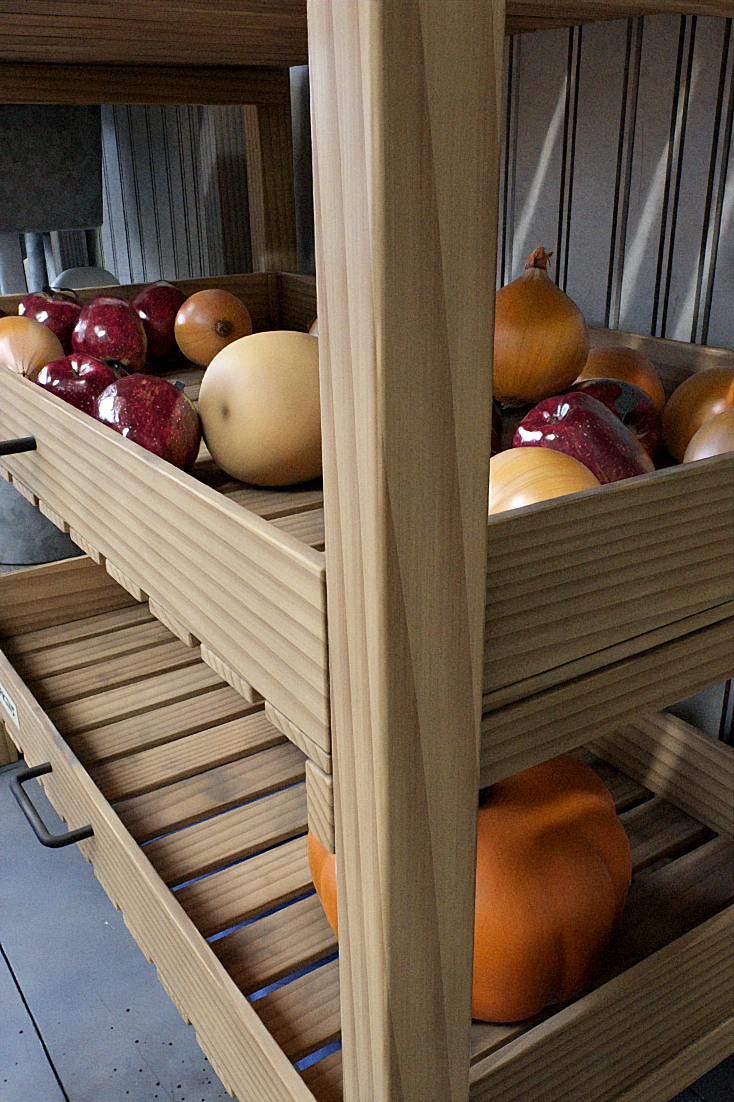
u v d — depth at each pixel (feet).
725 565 1.566
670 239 2.512
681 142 2.426
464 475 1.032
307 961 2.226
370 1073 1.320
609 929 1.969
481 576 1.093
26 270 7.309
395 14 0.828
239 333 3.270
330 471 1.048
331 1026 2.046
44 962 2.955
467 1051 1.367
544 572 1.335
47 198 4.518
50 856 3.398
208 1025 1.948
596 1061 1.834
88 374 2.198
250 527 1.259
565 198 2.773
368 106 0.852
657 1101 2.009
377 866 1.165
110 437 1.657
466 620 1.101
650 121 2.481
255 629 1.317
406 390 0.956
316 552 1.171
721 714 2.719
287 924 2.315
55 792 2.717
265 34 2.476
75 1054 2.653
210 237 4.192
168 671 3.488
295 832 2.650
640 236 2.586
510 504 1.445
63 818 2.718
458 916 1.261
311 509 2.099
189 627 1.529
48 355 2.799
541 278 2.042
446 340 0.964
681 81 2.384
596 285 2.748
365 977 1.265
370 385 0.947
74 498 1.904
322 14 0.878
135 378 2.103
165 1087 2.555
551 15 2.211
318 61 0.899
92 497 1.804
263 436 2.026
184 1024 2.737
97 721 3.157
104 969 2.925
